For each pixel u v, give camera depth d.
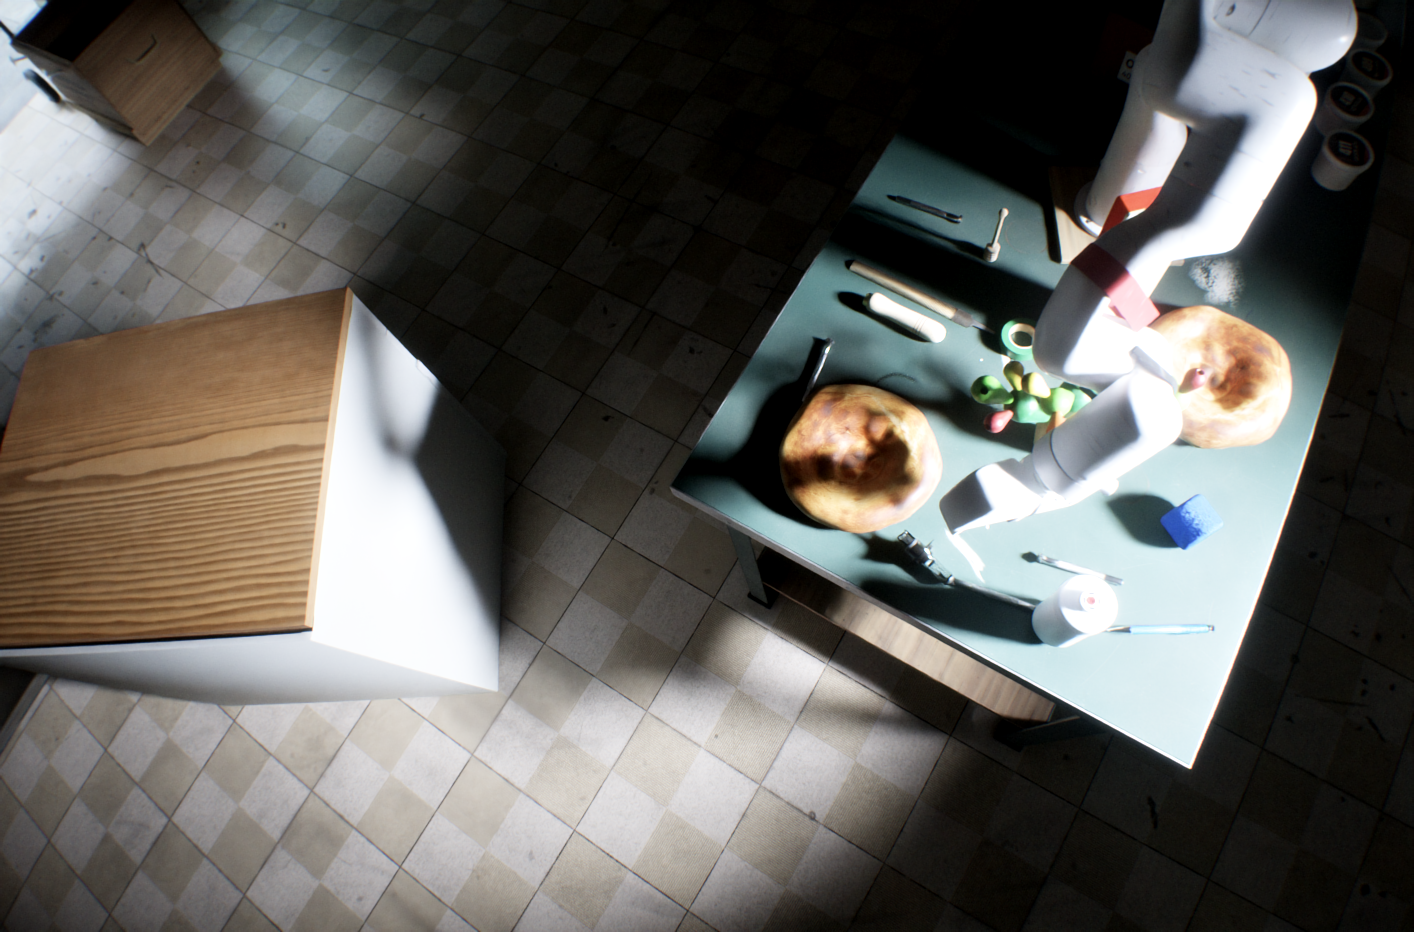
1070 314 0.705
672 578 1.898
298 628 1.168
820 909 1.587
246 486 1.252
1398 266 1.902
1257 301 1.089
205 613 1.179
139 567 1.229
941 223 1.216
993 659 0.970
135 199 2.747
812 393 1.109
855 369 1.145
